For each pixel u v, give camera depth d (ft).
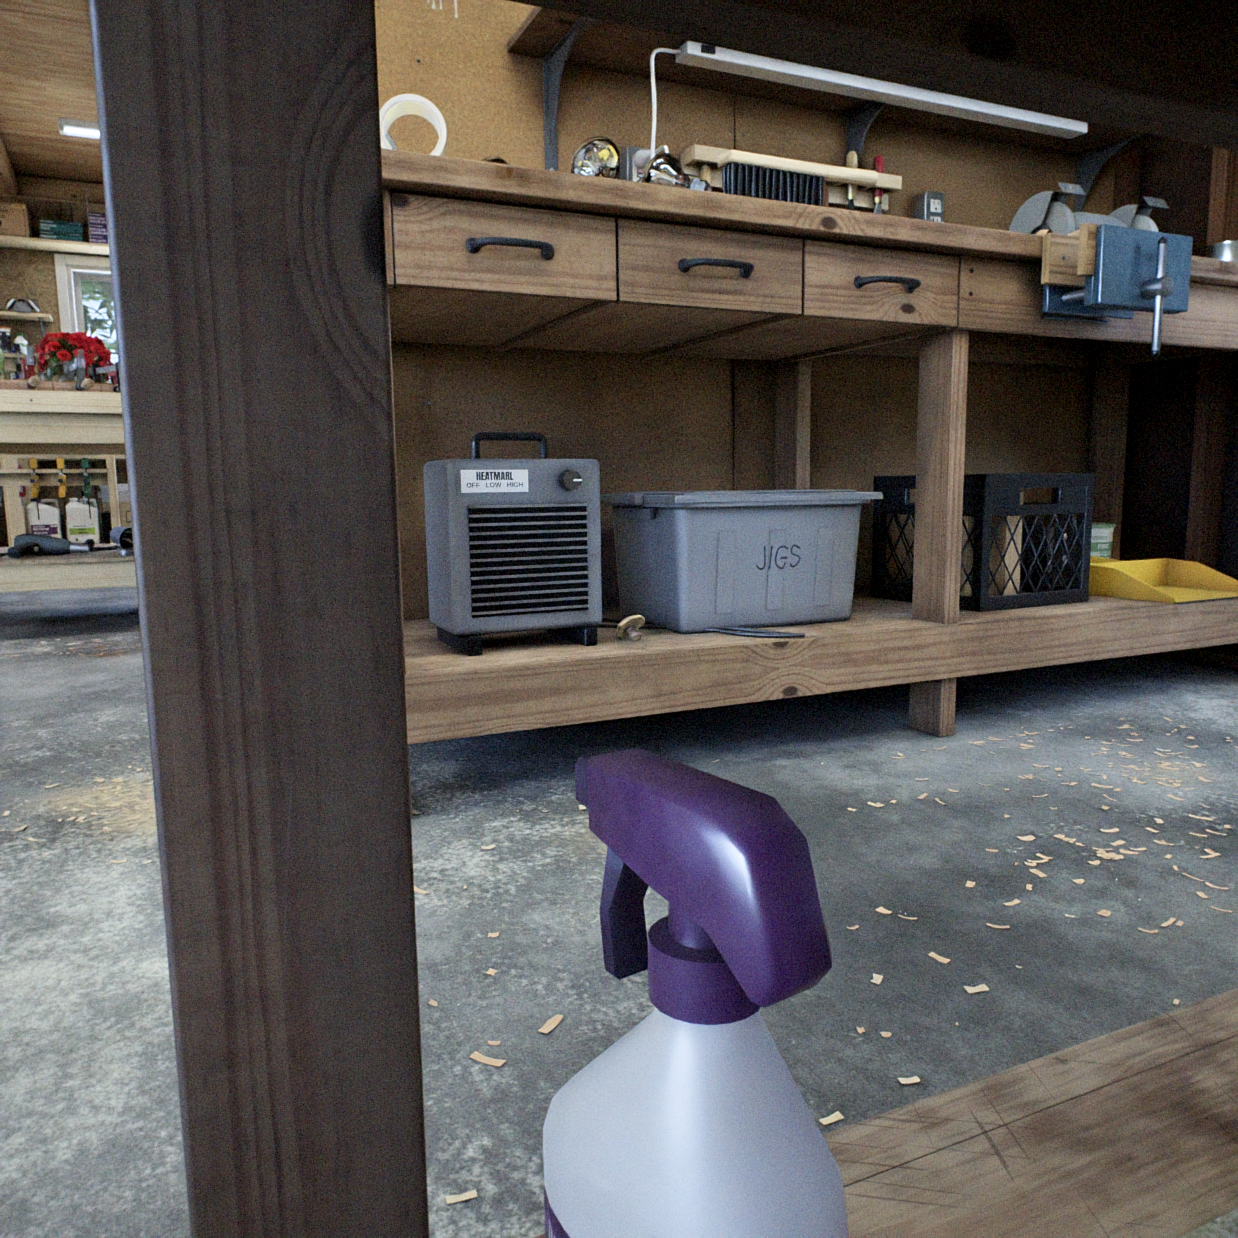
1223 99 1.708
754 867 0.809
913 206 7.900
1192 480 8.391
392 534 1.187
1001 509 6.523
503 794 5.106
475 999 3.069
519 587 5.181
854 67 1.500
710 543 5.668
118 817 4.818
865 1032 2.859
